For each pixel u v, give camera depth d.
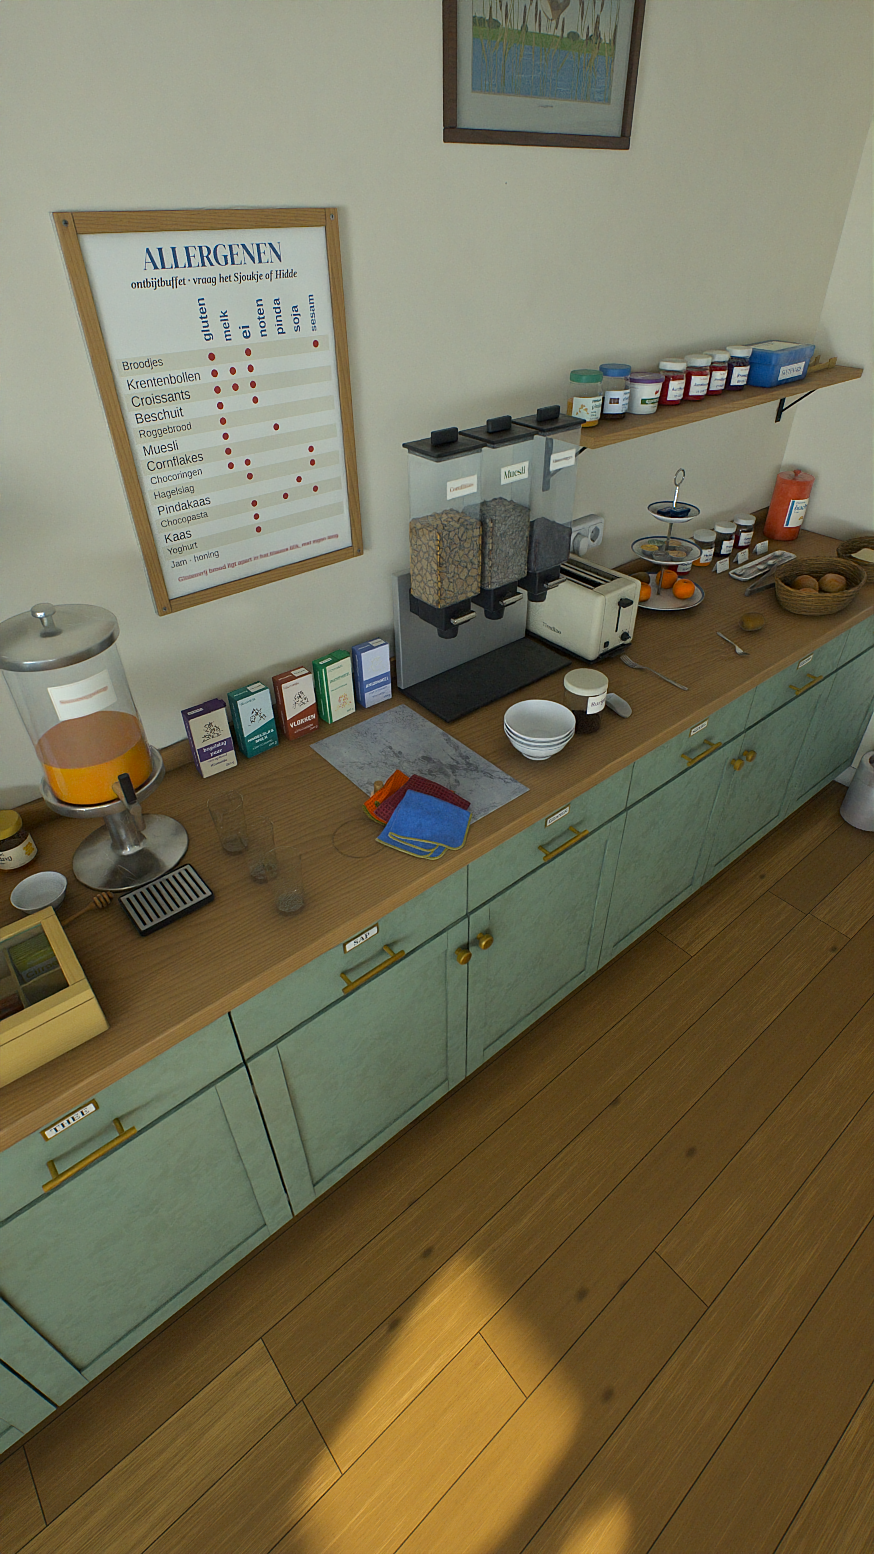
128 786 1.106
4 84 0.931
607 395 1.723
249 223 1.165
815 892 2.471
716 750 1.921
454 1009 1.634
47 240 1.030
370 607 1.710
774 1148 1.810
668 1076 1.959
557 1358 1.485
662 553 2.053
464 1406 1.427
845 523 2.530
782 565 2.181
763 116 1.788
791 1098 1.909
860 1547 1.275
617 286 1.740
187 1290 1.453
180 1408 1.427
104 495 1.231
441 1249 1.640
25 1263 1.116
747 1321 1.532
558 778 1.517
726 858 2.387
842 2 1.781
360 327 1.381
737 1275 1.598
